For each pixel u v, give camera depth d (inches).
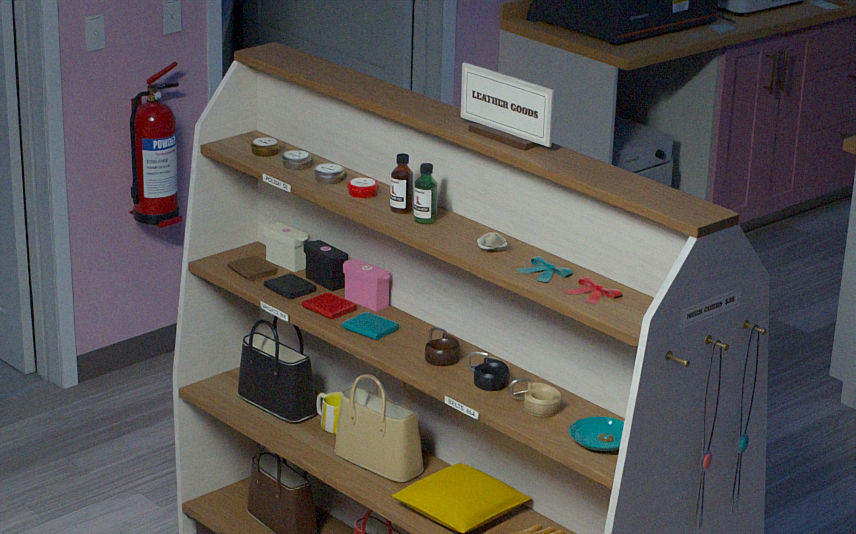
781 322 279.39
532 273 170.46
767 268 296.86
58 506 226.60
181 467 213.53
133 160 241.21
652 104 296.47
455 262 173.58
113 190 246.27
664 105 294.70
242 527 211.51
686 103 291.25
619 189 164.48
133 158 241.07
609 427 172.07
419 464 192.68
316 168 188.55
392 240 191.05
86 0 231.55
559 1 276.48
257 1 301.61
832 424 251.85
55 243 242.63
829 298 287.82
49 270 245.43
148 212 244.81
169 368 259.27
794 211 317.38
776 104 297.04
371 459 192.86
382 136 186.92
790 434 248.92
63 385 252.91
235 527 211.46
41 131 235.90
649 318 157.97
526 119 171.94
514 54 282.54
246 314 211.29
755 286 166.53
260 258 202.05
